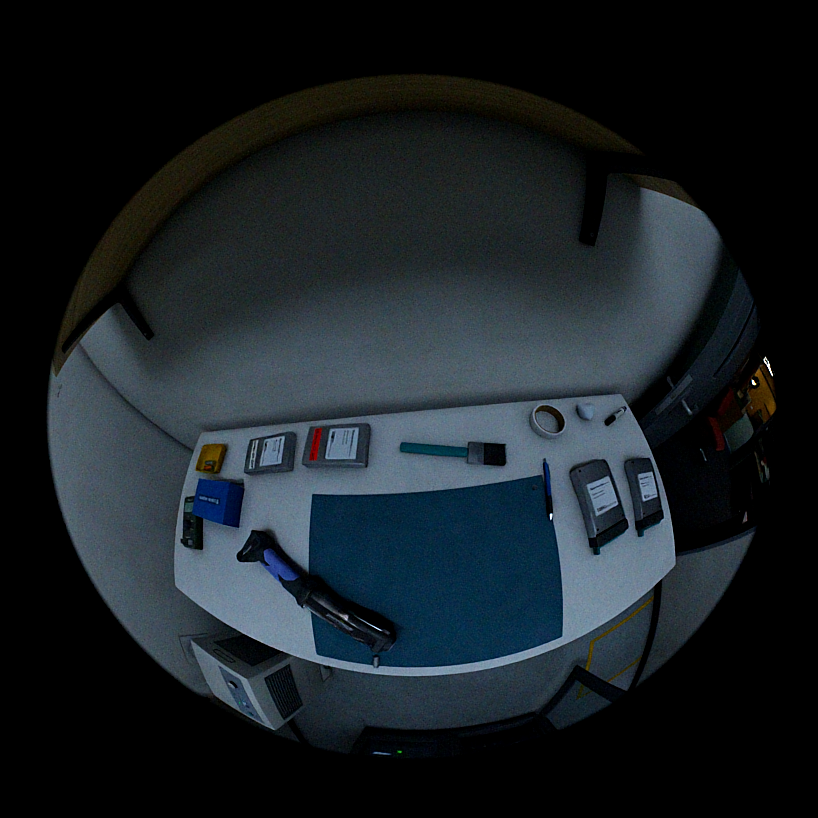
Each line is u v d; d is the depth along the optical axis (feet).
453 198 0.467
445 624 0.733
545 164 0.218
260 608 0.739
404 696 1.147
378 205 0.491
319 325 0.975
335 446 1.391
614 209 0.266
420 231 0.606
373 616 0.786
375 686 1.355
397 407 1.671
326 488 1.302
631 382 1.447
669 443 3.492
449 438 1.450
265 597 0.805
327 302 0.867
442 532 1.082
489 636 0.638
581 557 0.828
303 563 0.993
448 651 0.605
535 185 0.339
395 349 1.171
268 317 0.869
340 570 0.969
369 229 0.583
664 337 0.859
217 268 0.532
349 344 1.111
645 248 0.355
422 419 1.562
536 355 1.224
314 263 0.679
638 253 0.413
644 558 0.619
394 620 0.769
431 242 0.651
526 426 1.441
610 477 1.018
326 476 1.354
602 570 0.718
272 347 1.044
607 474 1.036
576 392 1.594
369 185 0.405
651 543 0.662
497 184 0.381
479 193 0.434
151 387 1.019
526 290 0.830
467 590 0.854
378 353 1.187
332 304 0.881
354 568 0.978
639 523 0.776
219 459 1.417
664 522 0.701
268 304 0.803
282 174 0.261
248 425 1.771
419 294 0.878
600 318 0.897
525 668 1.305
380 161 0.308
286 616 0.737
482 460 1.283
